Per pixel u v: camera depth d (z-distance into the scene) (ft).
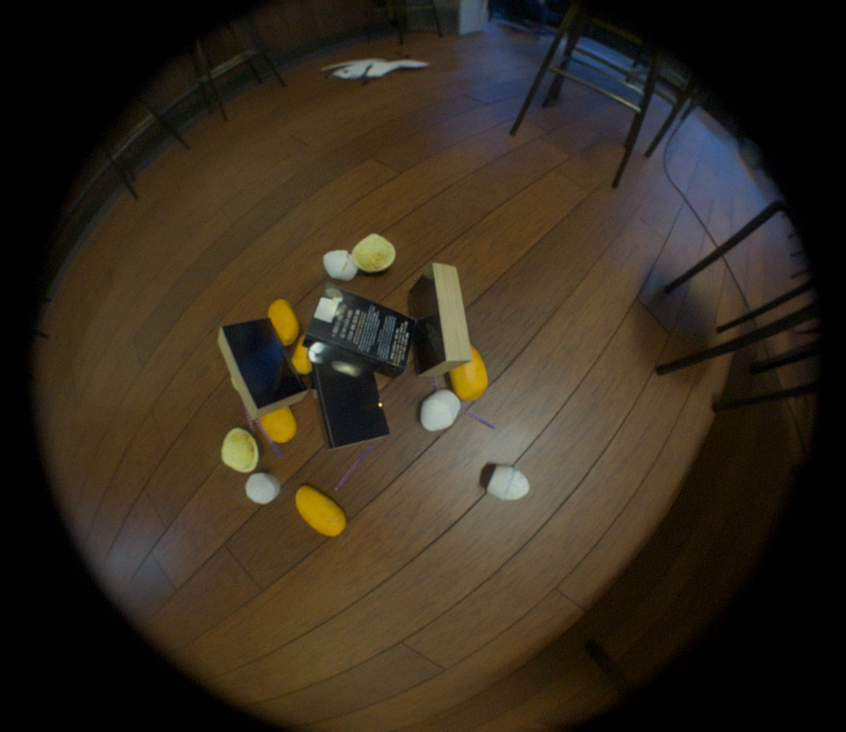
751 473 1.377
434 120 2.401
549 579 1.355
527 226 1.978
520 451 1.580
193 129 2.946
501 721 0.945
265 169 2.285
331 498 1.528
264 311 1.841
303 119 2.549
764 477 1.338
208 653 1.084
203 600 1.265
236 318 1.837
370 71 2.753
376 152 2.250
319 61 3.355
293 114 2.619
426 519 1.493
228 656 1.108
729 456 1.455
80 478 1.447
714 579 1.144
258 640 1.202
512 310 1.800
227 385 1.711
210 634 1.163
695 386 1.630
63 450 1.514
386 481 1.554
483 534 1.460
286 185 2.182
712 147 2.835
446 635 1.269
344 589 1.370
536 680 1.091
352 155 2.252
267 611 1.292
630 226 2.008
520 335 1.757
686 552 1.286
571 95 2.752
